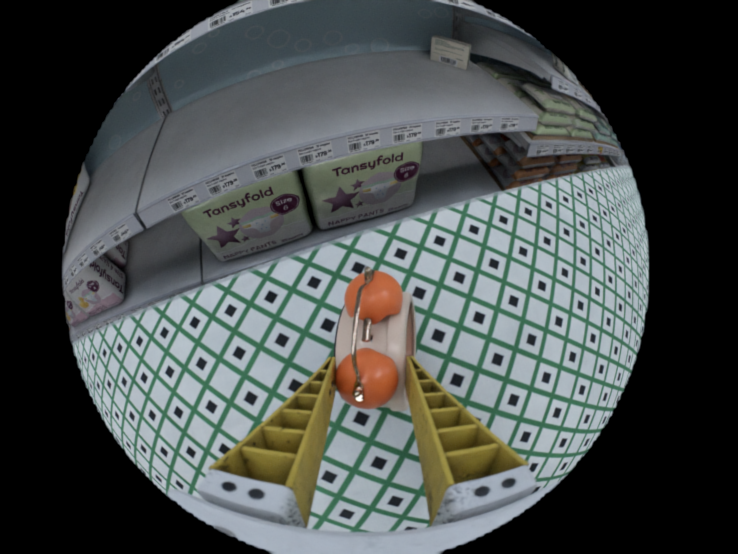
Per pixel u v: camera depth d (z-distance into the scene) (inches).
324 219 27.49
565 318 9.93
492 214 12.29
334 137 18.24
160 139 20.90
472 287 10.81
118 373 9.41
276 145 18.27
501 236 11.77
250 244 26.74
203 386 9.44
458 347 9.83
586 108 20.69
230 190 18.80
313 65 24.40
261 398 9.29
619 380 7.93
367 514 7.21
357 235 12.01
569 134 24.29
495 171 33.68
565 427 7.81
